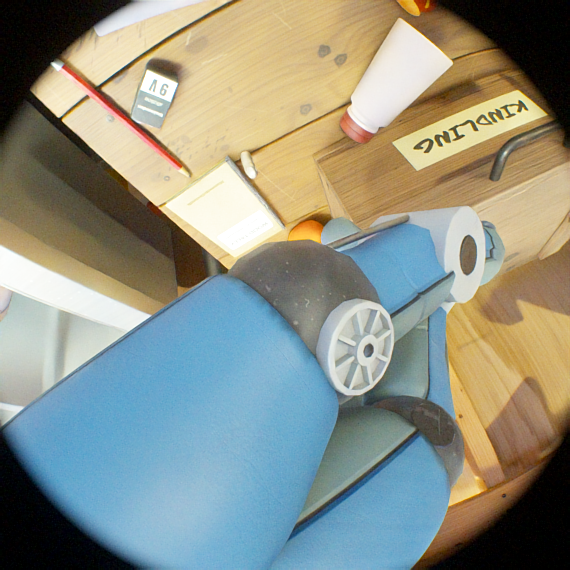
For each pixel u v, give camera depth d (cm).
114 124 22.7
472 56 25.6
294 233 39.9
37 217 29.8
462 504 38.2
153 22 17.2
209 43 19.8
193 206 32.3
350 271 5.2
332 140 31.1
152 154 26.2
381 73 22.1
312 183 35.7
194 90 22.6
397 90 22.4
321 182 35.3
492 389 51.9
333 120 29.0
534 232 29.6
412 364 8.0
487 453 41.5
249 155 28.7
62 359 62.5
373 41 22.8
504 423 48.7
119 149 24.7
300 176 34.2
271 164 31.5
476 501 37.5
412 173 26.2
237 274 5.4
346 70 24.7
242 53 21.2
